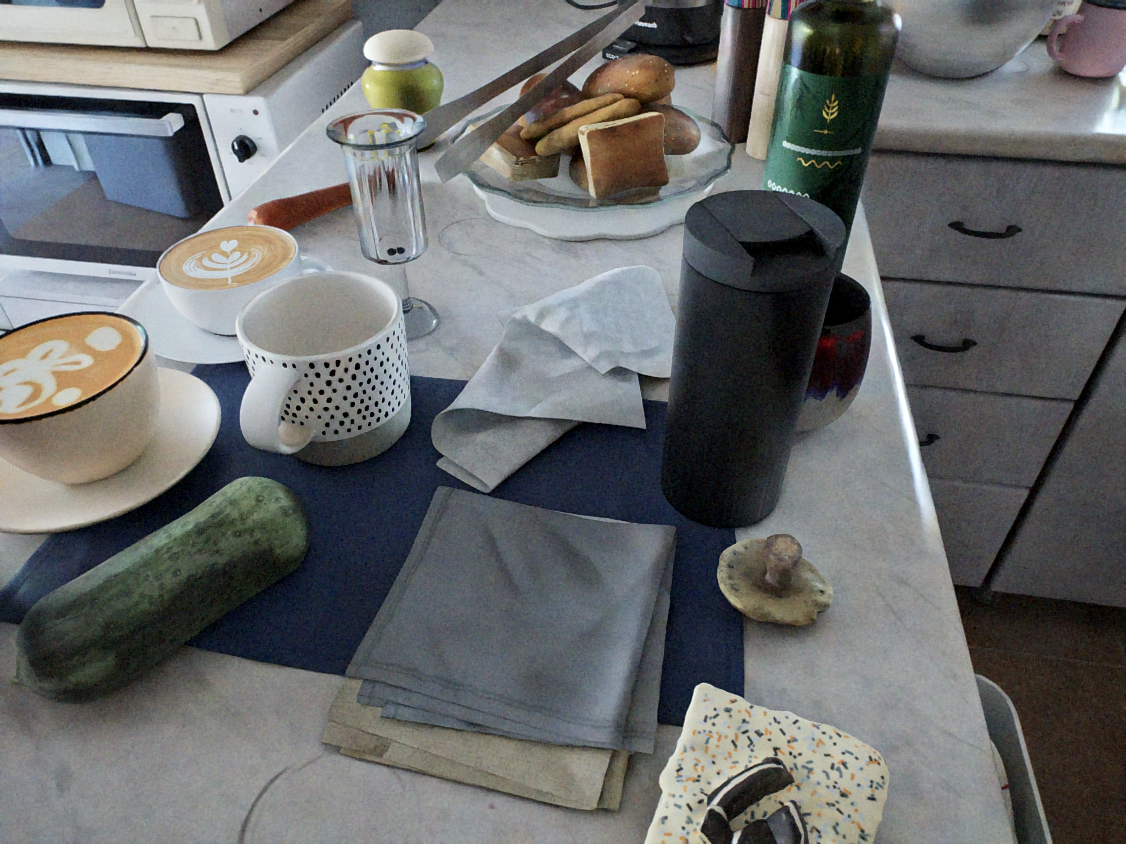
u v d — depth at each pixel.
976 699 0.391
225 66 1.207
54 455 0.446
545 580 0.424
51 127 1.245
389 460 0.512
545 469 0.505
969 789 0.355
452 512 0.454
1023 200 0.985
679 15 1.045
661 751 0.368
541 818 0.346
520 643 0.395
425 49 0.811
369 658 0.393
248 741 0.373
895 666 0.400
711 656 0.404
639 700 0.370
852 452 0.516
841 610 0.426
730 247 0.363
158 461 0.498
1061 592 1.394
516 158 0.728
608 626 0.401
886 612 0.425
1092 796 1.252
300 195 0.739
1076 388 1.137
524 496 0.488
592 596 0.416
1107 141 0.906
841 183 0.497
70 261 1.464
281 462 0.511
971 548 1.364
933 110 0.959
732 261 0.359
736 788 0.302
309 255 0.708
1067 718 1.349
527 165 0.739
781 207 0.394
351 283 0.514
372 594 0.434
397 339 0.476
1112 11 0.989
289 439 0.465
